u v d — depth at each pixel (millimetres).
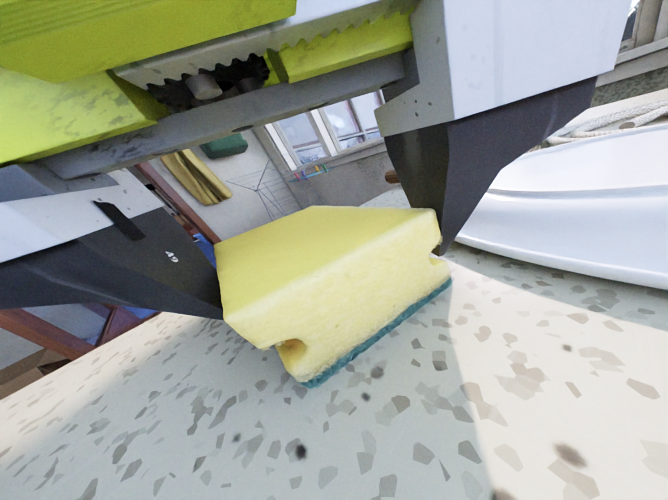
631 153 110
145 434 66
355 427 51
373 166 1531
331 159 1667
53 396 98
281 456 50
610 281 67
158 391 81
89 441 70
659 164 89
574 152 141
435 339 66
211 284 77
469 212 71
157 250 62
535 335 59
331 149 1689
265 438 55
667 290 59
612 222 71
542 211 87
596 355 50
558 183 102
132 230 58
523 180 121
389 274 67
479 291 79
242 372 77
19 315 818
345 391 60
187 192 1785
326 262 57
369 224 75
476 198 67
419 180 70
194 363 90
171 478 53
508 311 68
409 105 56
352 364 67
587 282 69
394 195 263
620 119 263
